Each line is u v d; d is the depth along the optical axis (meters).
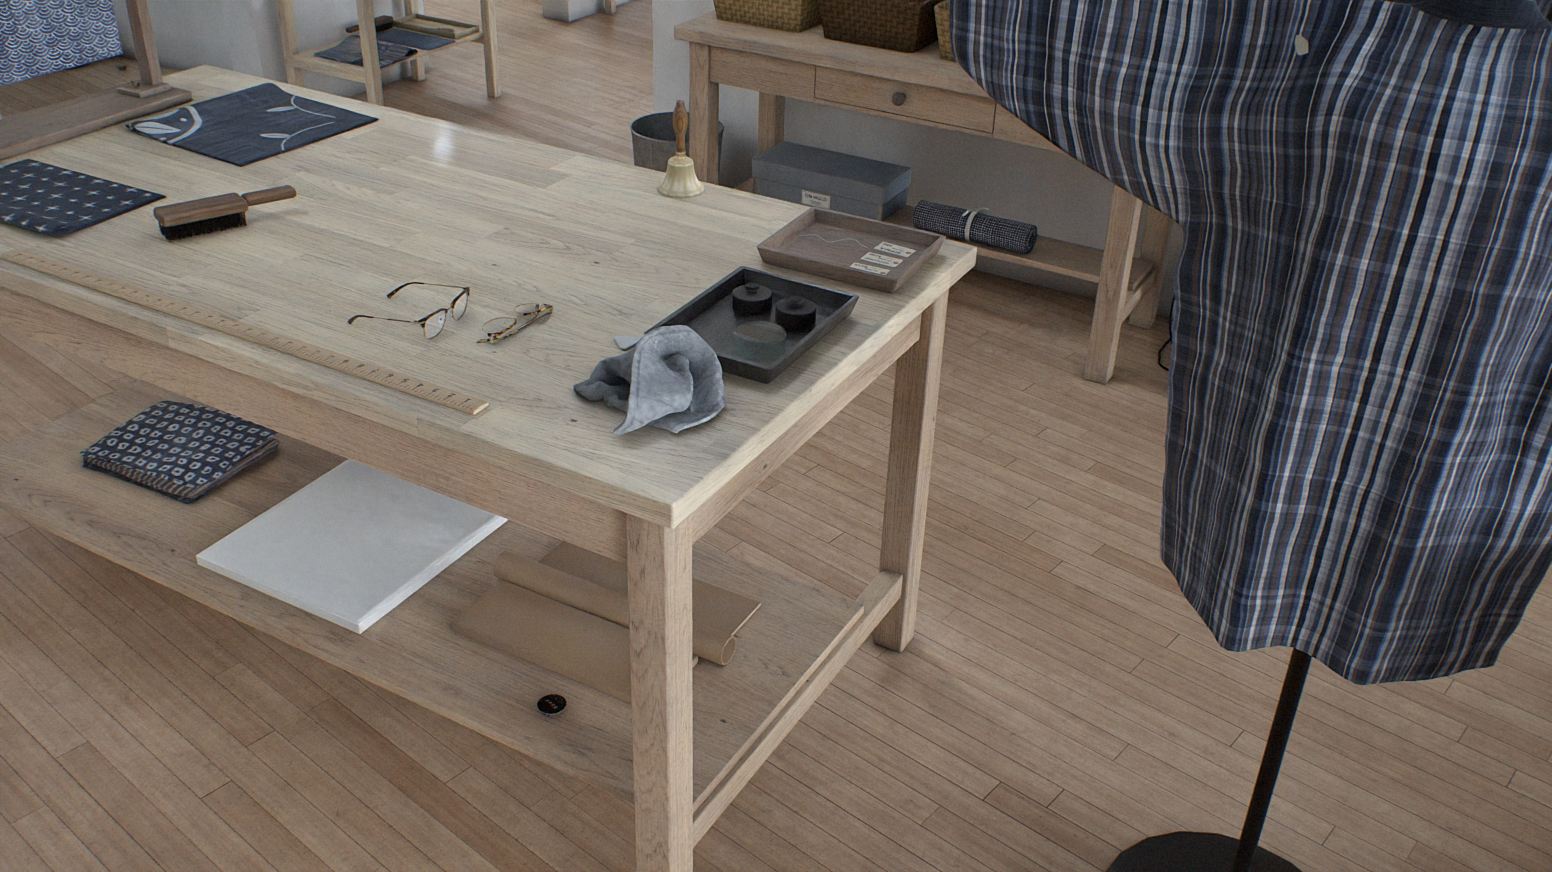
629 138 5.090
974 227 3.779
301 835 2.192
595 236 2.255
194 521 2.574
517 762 2.345
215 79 2.918
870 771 2.352
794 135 4.274
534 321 1.983
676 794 1.895
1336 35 1.437
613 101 5.461
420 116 2.749
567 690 2.207
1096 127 1.623
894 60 3.481
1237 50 1.502
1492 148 1.333
